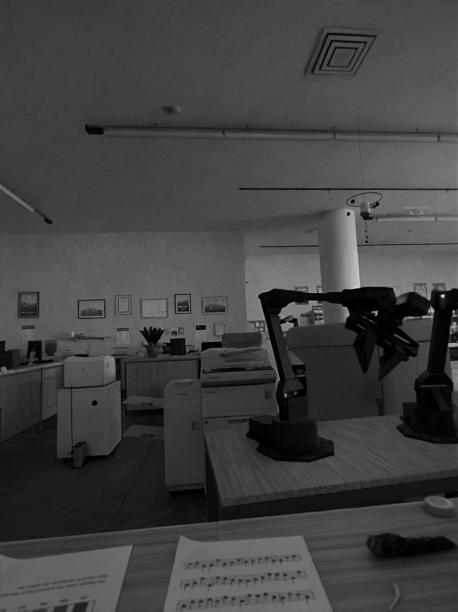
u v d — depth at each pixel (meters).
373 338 0.639
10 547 0.565
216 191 6.618
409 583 0.447
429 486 0.723
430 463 0.772
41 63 3.435
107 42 3.227
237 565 0.495
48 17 2.956
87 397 3.525
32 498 2.672
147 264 8.853
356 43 3.329
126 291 8.732
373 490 0.700
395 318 0.668
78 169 5.555
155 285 8.821
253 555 0.516
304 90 3.977
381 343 0.684
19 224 7.948
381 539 0.502
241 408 2.616
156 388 5.523
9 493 2.781
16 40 3.164
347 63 3.562
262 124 4.583
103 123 4.417
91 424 3.503
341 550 0.521
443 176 6.392
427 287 12.483
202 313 8.873
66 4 2.849
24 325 8.403
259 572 0.478
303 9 2.985
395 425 1.092
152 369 5.546
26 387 4.563
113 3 2.858
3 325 8.354
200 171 5.798
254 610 0.412
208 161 5.481
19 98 3.906
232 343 4.544
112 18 2.990
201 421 2.635
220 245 9.098
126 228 8.553
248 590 0.445
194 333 8.802
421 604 0.412
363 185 6.634
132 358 5.691
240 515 0.649
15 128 4.441
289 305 11.896
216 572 0.482
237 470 0.779
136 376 5.510
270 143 5.044
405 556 0.501
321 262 8.096
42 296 8.513
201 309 8.880
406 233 10.072
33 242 8.619
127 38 3.194
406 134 4.773
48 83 3.701
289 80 3.811
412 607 0.408
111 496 2.649
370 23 3.149
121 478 2.990
